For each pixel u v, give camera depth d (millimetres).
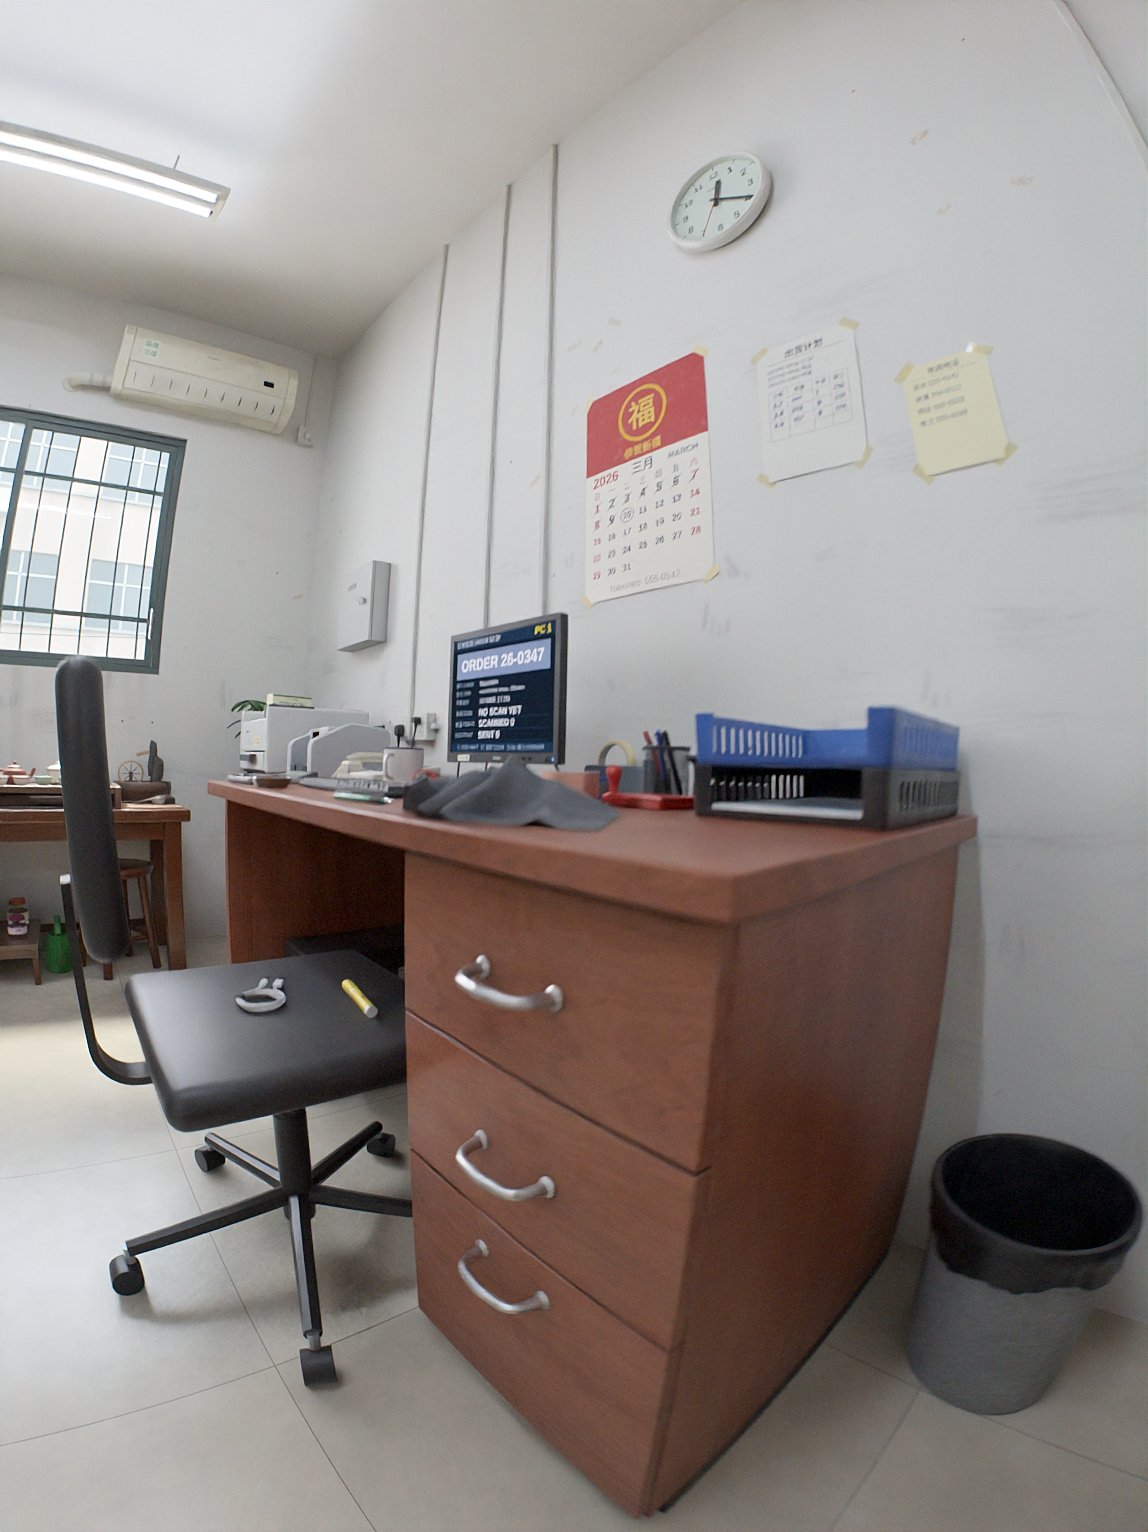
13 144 1125
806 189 968
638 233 1326
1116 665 665
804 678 1046
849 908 523
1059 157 602
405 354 2273
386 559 2269
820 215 954
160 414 2344
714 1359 430
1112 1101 622
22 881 2061
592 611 1447
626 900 418
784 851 450
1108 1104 625
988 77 646
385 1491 432
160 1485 381
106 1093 1200
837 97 877
